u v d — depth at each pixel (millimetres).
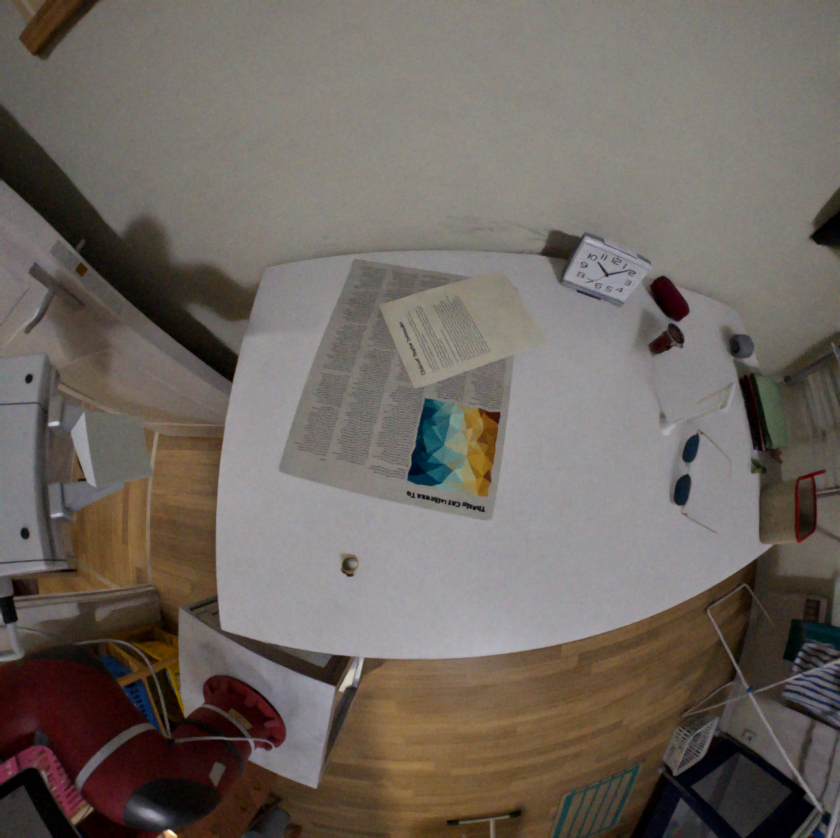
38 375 64
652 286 396
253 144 223
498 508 326
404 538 318
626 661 840
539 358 378
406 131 246
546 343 384
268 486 335
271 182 293
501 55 126
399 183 327
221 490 333
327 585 303
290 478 338
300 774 289
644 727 673
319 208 356
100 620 511
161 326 561
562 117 197
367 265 421
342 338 389
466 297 405
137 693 374
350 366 377
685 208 263
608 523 316
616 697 781
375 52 128
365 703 842
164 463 1120
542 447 344
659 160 203
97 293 226
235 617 287
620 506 321
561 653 886
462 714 822
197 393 618
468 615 292
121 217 228
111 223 225
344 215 376
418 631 288
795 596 439
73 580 866
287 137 228
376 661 902
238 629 282
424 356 378
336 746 757
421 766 724
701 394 363
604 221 353
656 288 387
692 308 416
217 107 144
